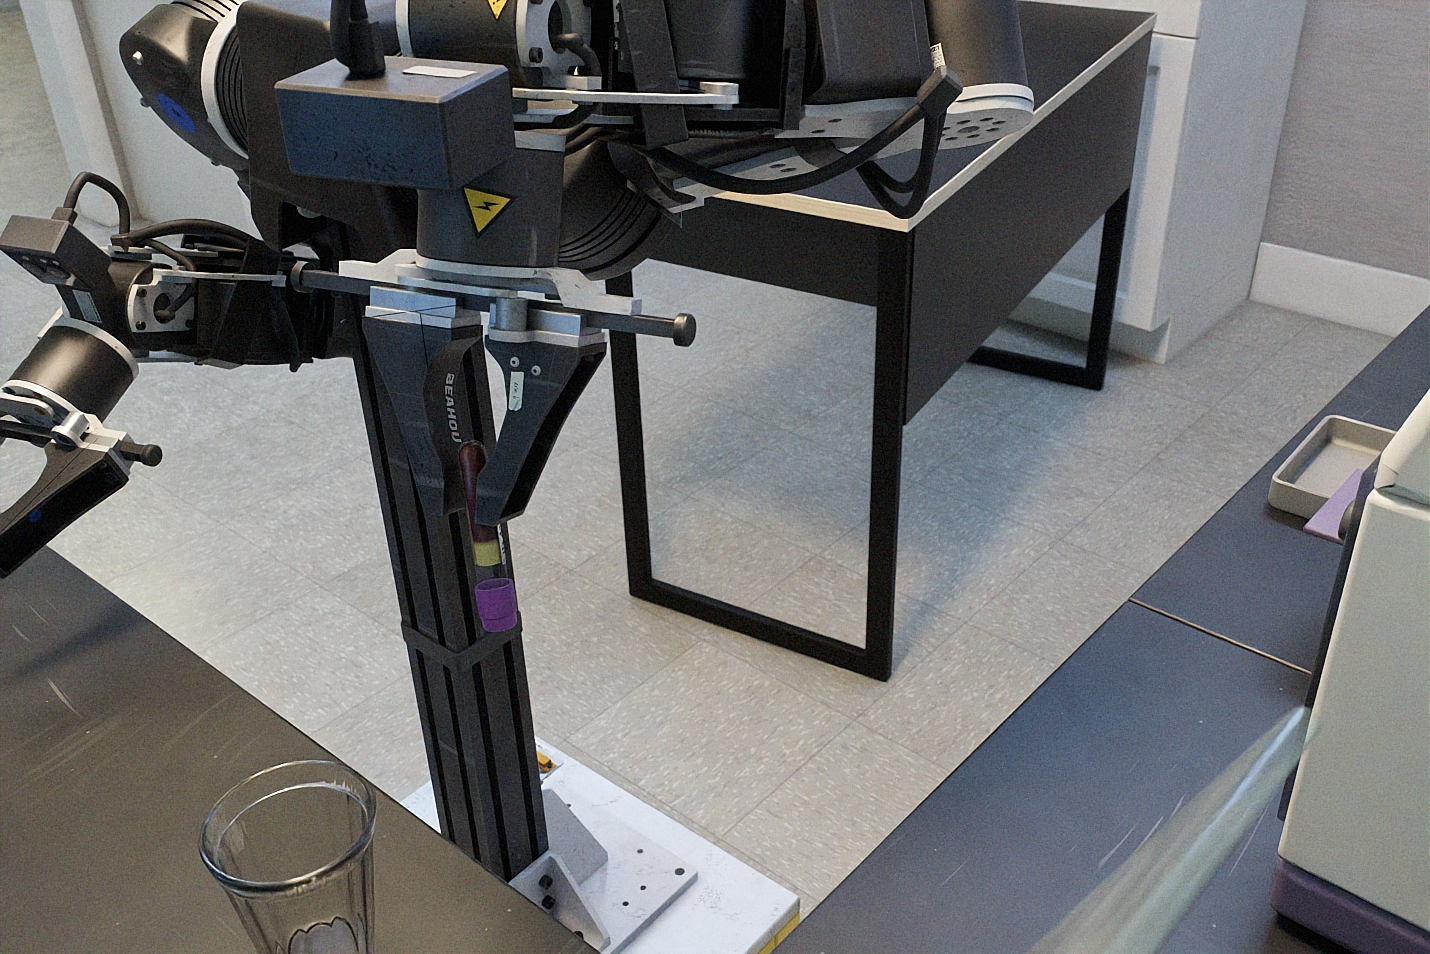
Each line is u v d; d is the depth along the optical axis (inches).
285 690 86.15
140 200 153.41
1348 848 23.43
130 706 31.25
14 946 25.74
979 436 109.83
